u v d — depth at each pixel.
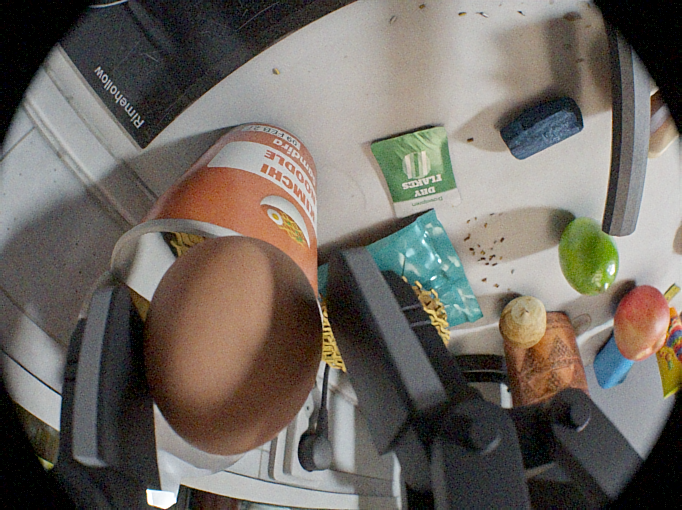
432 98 0.158
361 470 0.376
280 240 0.115
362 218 0.225
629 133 0.087
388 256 0.223
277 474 0.242
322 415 0.294
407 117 0.168
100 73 0.133
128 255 0.124
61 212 0.147
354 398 0.405
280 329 0.057
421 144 0.176
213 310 0.053
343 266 0.062
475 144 0.176
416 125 0.171
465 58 0.137
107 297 0.050
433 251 0.224
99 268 0.170
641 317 0.218
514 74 0.138
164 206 0.108
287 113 0.170
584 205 0.195
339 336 0.071
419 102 0.161
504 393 0.355
